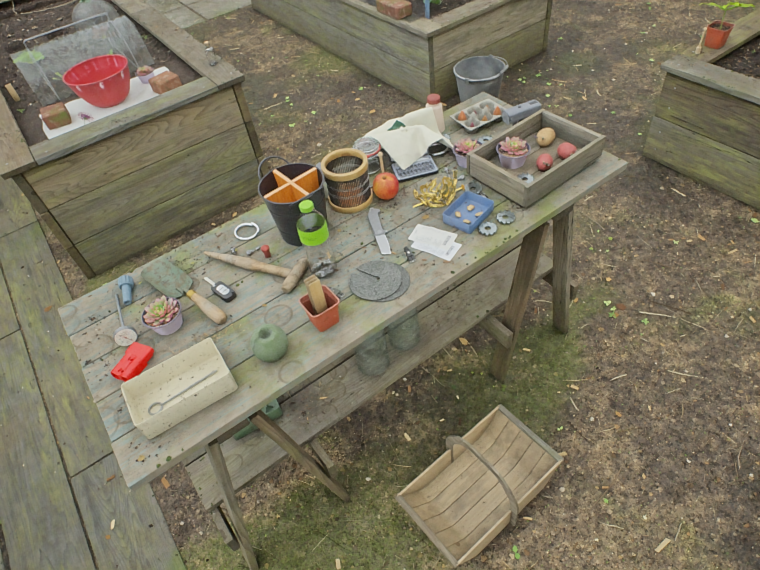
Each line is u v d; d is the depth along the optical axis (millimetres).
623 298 2111
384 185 1391
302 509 1685
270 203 1251
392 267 1262
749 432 1696
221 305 1247
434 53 3005
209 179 2605
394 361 1663
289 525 1657
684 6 3766
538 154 1473
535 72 3370
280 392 1084
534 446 1648
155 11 3046
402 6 2983
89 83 2298
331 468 1486
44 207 2218
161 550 1650
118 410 1082
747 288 2076
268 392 1073
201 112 2396
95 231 2409
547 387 1883
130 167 2343
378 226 1360
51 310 2406
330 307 1193
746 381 1812
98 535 1702
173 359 1087
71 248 2384
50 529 1731
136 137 2287
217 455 1149
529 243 1528
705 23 3567
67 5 3499
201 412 1058
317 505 1690
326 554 1590
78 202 2293
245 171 2698
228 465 1489
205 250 1383
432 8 3235
